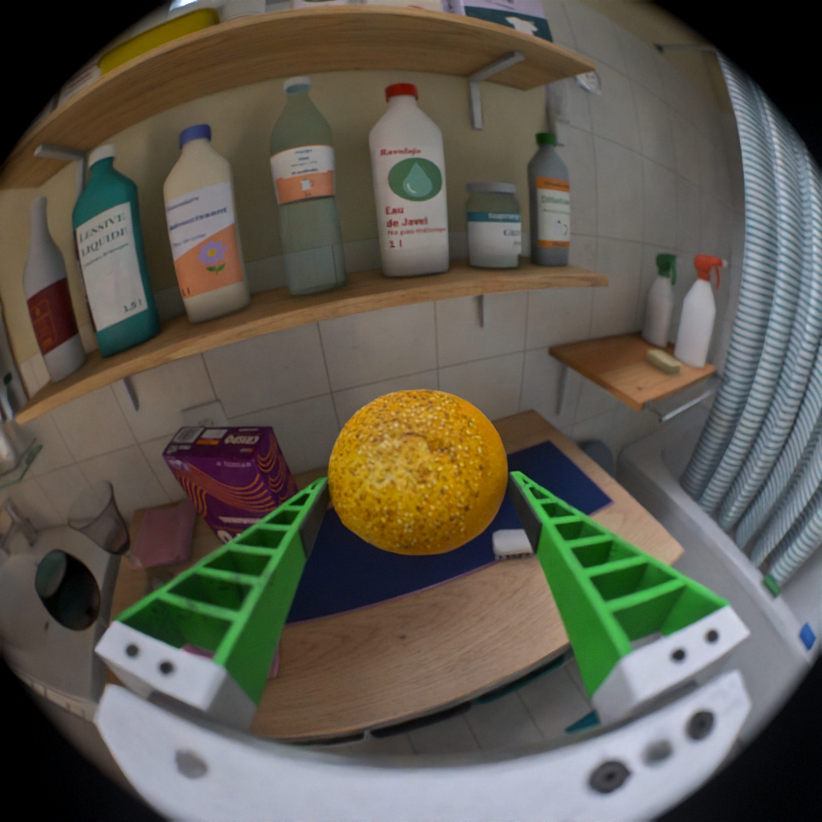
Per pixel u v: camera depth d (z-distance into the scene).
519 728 0.697
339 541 0.491
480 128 0.407
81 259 0.226
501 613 0.371
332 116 0.351
